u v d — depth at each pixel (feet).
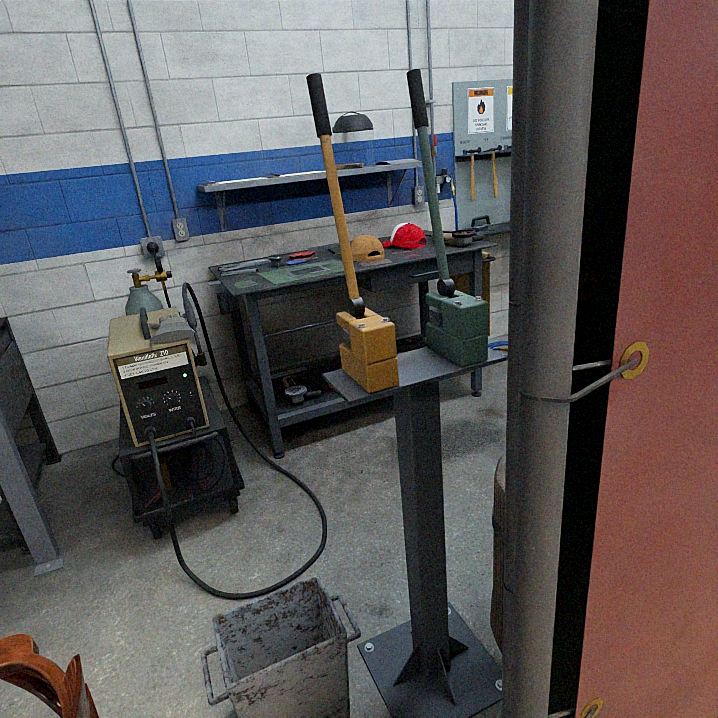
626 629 1.211
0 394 7.058
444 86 10.160
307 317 10.528
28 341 8.596
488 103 10.584
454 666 4.888
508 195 11.516
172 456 7.971
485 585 5.774
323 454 8.572
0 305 8.270
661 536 1.141
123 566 6.575
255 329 7.698
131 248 8.788
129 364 6.000
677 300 0.903
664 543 1.156
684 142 0.789
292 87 9.024
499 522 4.601
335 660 4.150
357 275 8.104
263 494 7.707
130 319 7.231
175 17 8.010
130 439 6.579
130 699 4.915
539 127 0.666
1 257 8.072
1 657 2.740
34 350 8.675
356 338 3.295
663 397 0.977
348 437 9.003
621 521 1.054
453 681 4.754
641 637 1.256
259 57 8.664
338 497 7.476
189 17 8.084
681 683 1.447
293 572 6.216
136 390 6.130
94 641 5.562
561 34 0.614
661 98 0.743
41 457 8.540
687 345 0.956
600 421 1.548
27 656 2.713
